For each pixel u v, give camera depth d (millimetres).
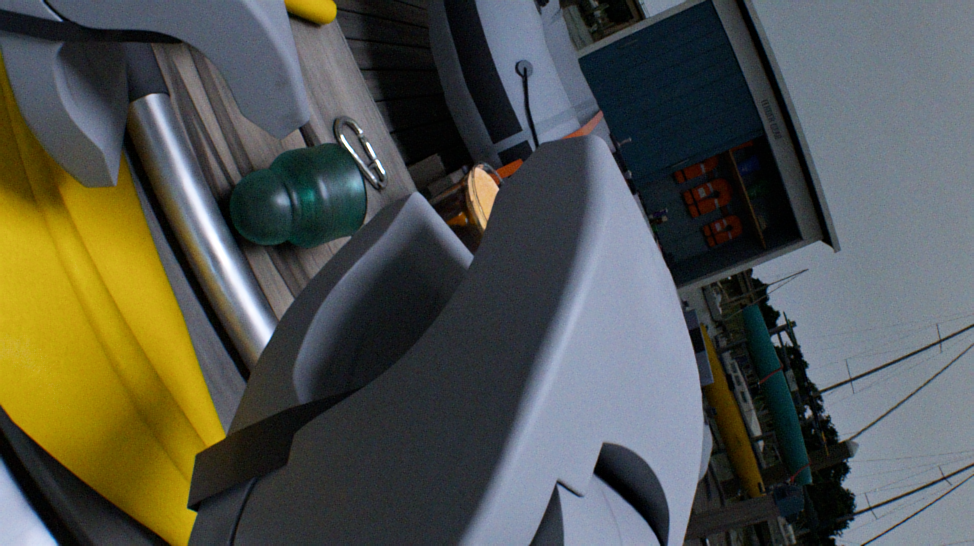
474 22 1557
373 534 55
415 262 130
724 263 5013
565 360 66
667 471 95
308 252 377
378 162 515
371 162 516
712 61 4334
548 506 61
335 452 68
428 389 69
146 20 122
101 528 157
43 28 103
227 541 63
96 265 192
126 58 240
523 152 1594
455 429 62
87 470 148
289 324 104
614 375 77
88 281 180
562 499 62
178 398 207
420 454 61
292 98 177
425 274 132
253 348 267
